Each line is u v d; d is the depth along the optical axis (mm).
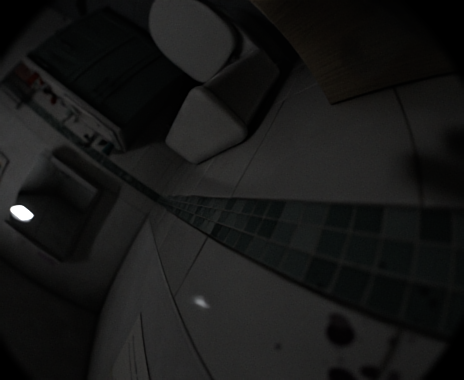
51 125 742
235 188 280
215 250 214
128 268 755
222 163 421
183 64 575
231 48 430
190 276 222
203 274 201
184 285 219
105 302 937
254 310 115
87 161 965
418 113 69
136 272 550
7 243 533
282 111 318
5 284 383
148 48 759
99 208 1049
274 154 240
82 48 506
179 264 273
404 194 69
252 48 428
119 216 1143
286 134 246
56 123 766
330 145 153
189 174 721
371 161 103
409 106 79
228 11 376
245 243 177
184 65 580
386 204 80
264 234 163
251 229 183
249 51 445
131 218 1199
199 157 594
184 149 590
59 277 817
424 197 55
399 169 78
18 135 565
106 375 236
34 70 359
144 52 745
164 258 353
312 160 166
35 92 579
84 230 977
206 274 196
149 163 1254
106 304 841
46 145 746
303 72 381
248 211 208
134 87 765
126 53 686
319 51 123
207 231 265
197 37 418
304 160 177
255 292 127
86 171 967
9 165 544
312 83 282
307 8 82
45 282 729
